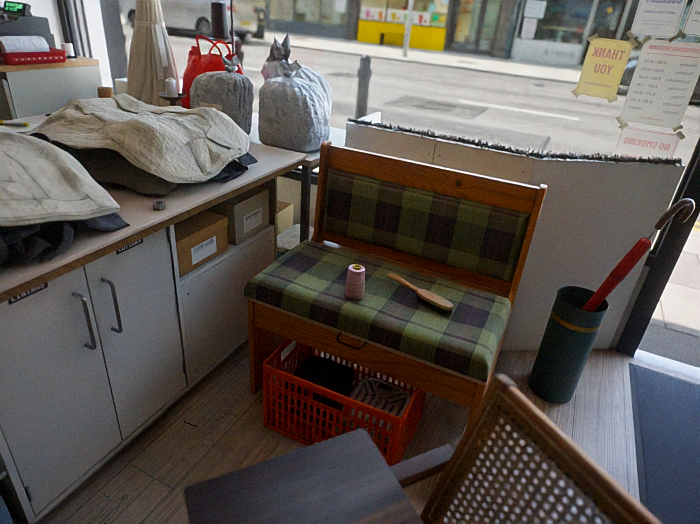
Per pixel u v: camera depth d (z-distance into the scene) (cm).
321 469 78.3
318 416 154.2
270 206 191.4
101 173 133.5
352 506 73.3
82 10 304.9
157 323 147.6
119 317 127.8
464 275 175.7
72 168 109.9
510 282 169.5
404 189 172.4
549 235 189.8
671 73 176.1
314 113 183.4
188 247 153.5
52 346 116.0
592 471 63.9
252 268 188.2
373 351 147.8
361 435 85.2
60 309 115.3
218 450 158.3
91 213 105.7
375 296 152.6
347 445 83.0
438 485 86.5
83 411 130.3
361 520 71.5
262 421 170.5
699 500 155.0
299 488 75.0
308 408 154.7
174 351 158.7
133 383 145.1
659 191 186.1
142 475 148.1
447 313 147.9
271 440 163.5
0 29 211.7
